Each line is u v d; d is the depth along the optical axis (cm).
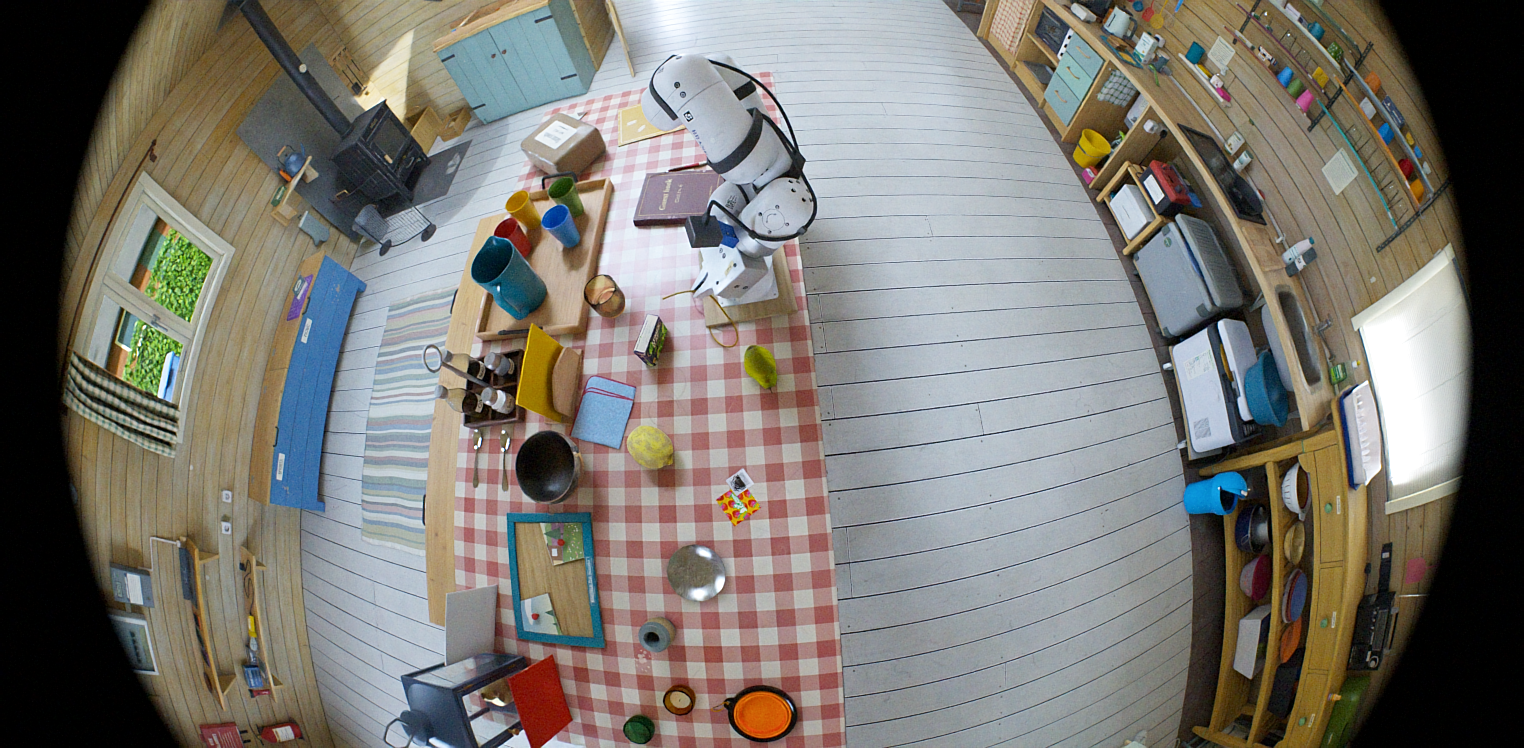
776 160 55.0
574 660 61.6
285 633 91.1
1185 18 99.3
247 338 114.3
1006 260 174.6
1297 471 67.3
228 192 86.4
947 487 140.3
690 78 43.0
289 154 123.8
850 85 227.4
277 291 138.6
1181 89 127.9
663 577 68.2
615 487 74.8
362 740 85.7
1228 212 95.0
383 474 149.1
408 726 30.1
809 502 72.3
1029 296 167.1
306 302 143.5
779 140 53.2
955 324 163.9
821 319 167.8
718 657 62.2
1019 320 163.0
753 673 60.7
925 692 111.4
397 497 144.8
